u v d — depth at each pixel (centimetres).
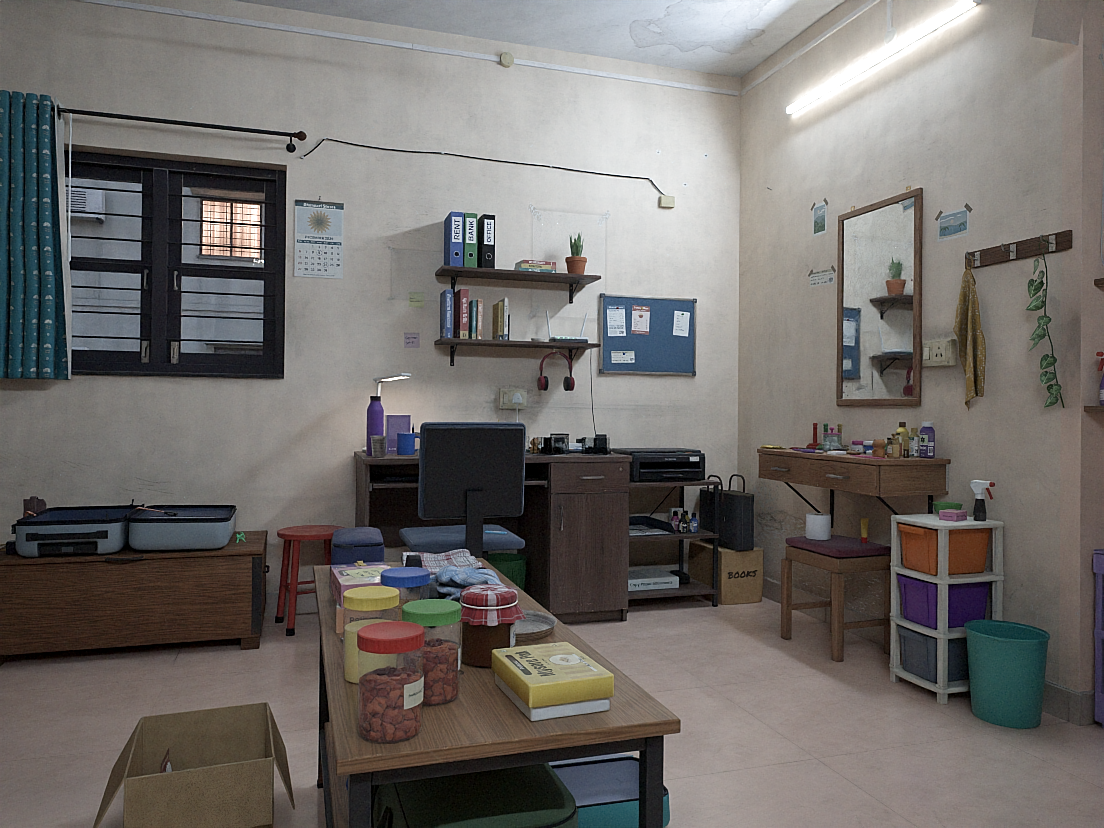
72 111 339.1
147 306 371.6
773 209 416.3
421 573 138.0
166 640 310.9
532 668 112.9
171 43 360.7
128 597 306.9
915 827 188.7
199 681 283.2
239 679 285.7
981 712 254.5
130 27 355.7
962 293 290.3
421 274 394.4
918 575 276.6
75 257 362.8
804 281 390.2
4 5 341.1
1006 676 248.1
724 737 239.4
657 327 431.3
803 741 237.1
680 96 437.4
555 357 415.2
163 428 359.2
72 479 348.3
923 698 273.6
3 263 326.8
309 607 377.0
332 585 159.4
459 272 384.0
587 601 360.4
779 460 350.7
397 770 98.6
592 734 104.3
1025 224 272.2
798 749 231.4
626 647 328.5
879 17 341.9
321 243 379.7
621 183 426.7
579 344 397.5
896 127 331.4
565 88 417.3
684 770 217.2
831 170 371.4
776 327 412.5
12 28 341.9
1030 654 246.4
